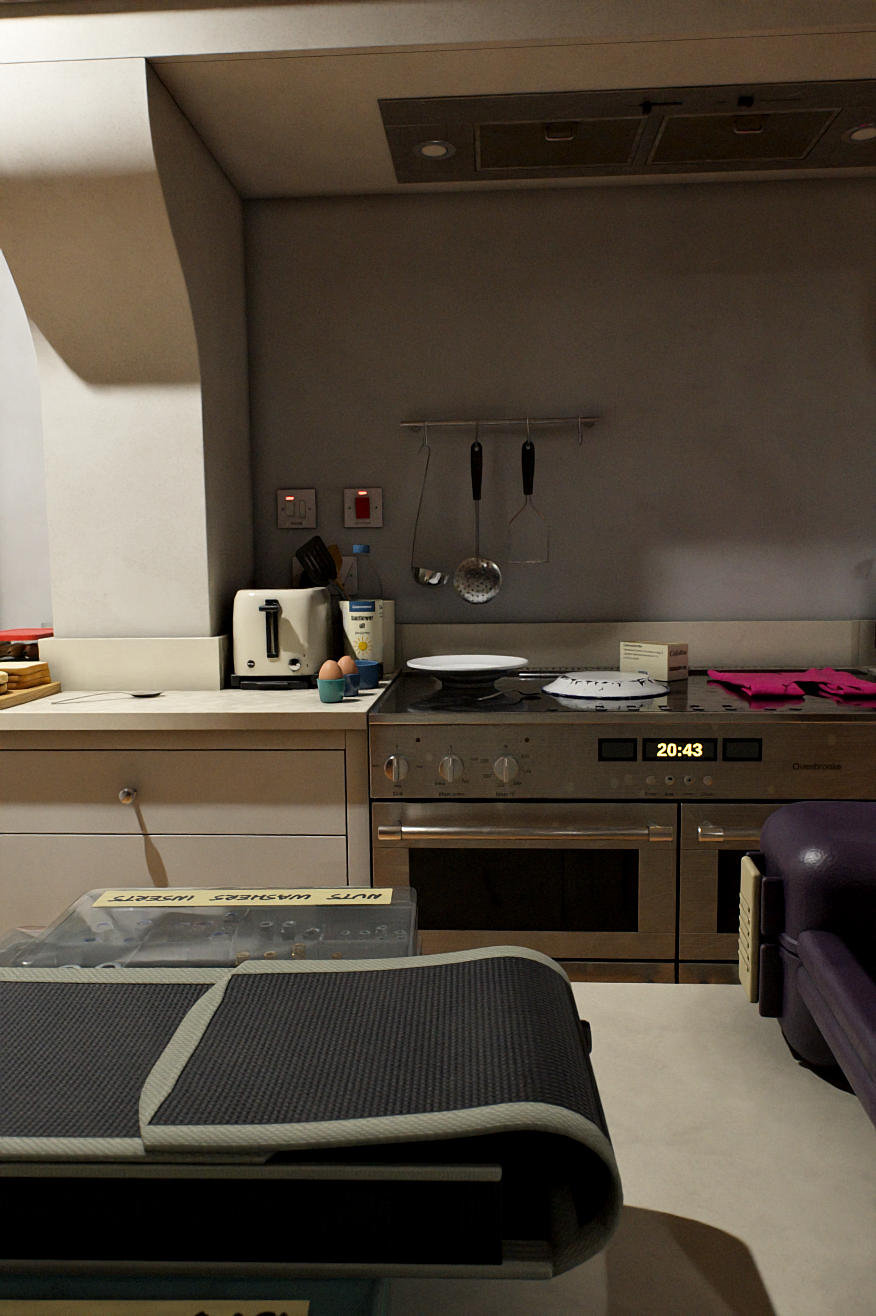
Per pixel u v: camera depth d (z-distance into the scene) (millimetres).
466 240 2032
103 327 1717
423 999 330
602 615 2096
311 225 2048
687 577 2077
